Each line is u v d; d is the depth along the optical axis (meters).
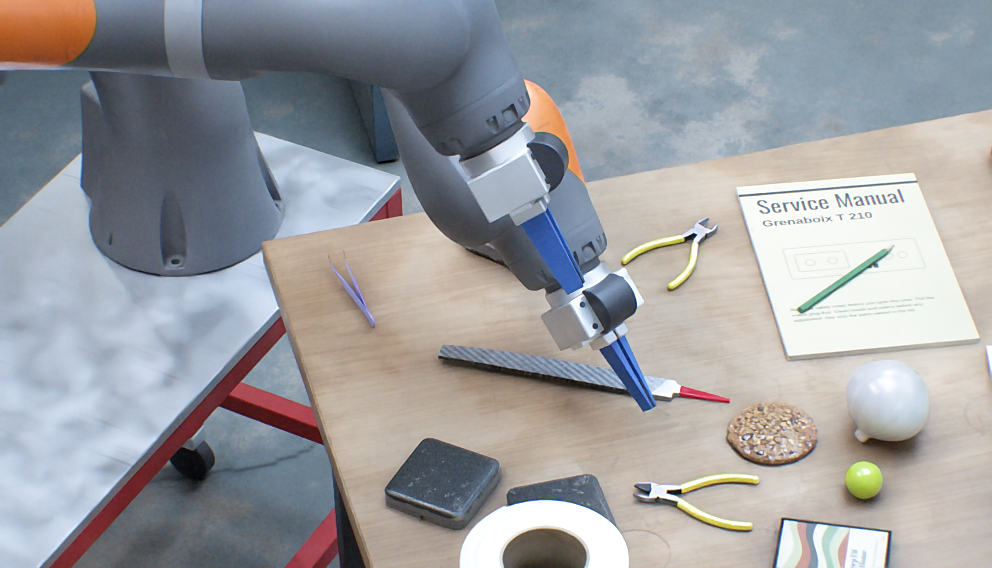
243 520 3.619
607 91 4.433
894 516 2.474
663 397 2.609
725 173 2.913
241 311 2.950
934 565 2.420
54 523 2.680
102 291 2.983
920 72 4.469
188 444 3.631
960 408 2.594
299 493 3.661
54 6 2.150
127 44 2.179
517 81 2.199
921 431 2.568
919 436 2.563
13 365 2.881
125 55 2.188
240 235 3.010
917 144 2.952
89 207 3.110
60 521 2.683
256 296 2.971
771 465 2.534
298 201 3.112
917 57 4.506
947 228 2.828
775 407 2.587
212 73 2.205
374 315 2.725
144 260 2.999
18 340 2.916
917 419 2.511
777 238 2.808
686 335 2.692
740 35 4.566
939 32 4.568
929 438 2.560
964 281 2.754
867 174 2.908
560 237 2.257
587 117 4.374
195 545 3.581
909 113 4.372
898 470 2.525
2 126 4.385
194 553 3.568
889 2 4.647
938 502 2.488
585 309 2.500
